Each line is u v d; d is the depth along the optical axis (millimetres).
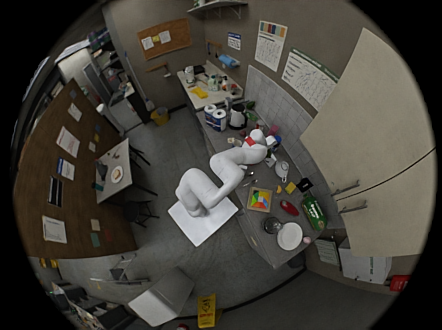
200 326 675
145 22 568
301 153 920
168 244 1591
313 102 597
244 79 1156
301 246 797
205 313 910
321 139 419
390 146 120
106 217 1164
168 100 2186
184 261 1506
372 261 219
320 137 420
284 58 574
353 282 399
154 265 1447
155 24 690
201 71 1596
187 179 469
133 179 1947
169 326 773
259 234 852
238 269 1471
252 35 627
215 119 1011
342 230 652
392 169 126
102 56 1609
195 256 1541
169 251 1552
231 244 1610
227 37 887
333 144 368
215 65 1555
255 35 604
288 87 720
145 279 1328
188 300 1245
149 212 1599
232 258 1535
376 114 138
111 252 939
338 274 651
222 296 1296
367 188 249
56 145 457
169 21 737
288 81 684
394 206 115
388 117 96
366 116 180
